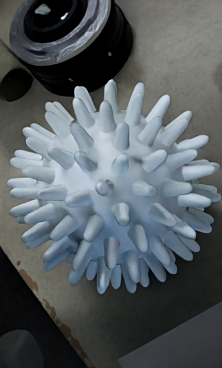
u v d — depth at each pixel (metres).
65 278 0.220
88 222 0.152
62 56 0.227
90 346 0.204
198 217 0.168
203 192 0.169
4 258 1.256
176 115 0.227
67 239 0.164
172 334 0.065
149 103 0.236
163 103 0.163
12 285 1.217
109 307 0.207
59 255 0.172
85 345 0.205
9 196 0.250
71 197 0.145
